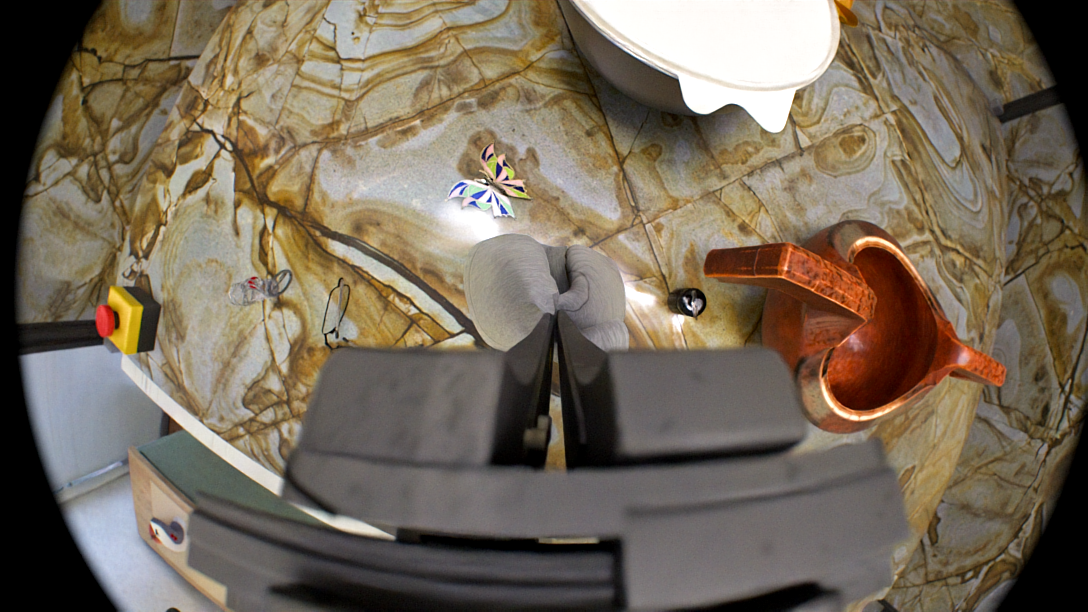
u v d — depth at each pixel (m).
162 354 0.320
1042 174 0.301
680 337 0.360
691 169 0.360
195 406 0.324
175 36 0.258
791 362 0.260
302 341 0.335
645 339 0.357
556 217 0.352
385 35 0.339
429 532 0.064
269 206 0.332
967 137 0.398
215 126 0.325
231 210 0.328
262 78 0.329
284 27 0.329
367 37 0.337
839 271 0.190
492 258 0.235
